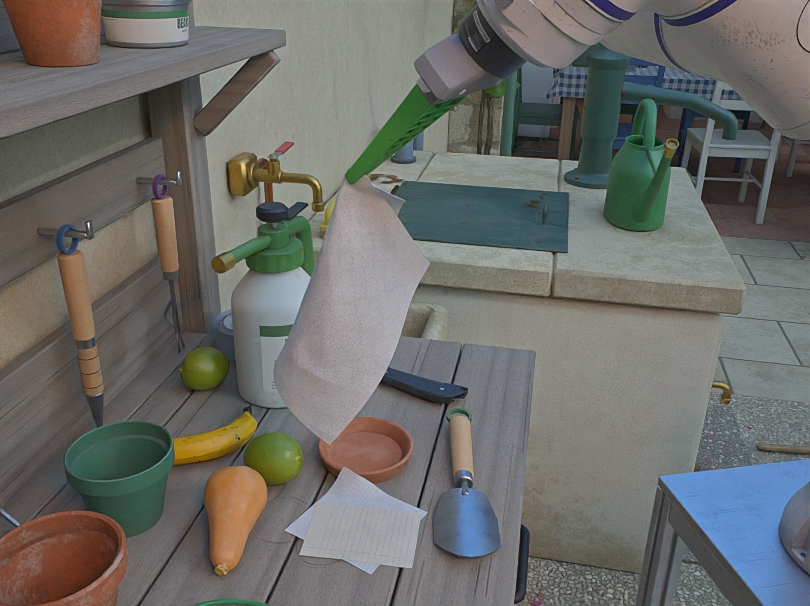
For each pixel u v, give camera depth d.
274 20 1.627
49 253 0.909
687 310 1.702
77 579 0.736
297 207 1.062
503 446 0.996
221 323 1.201
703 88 4.665
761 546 1.027
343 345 0.672
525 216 1.993
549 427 1.871
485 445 0.997
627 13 0.476
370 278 0.674
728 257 1.768
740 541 1.035
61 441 0.970
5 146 0.869
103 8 0.868
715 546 1.026
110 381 1.068
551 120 5.191
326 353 0.675
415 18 3.146
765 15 0.454
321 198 1.469
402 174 2.359
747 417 2.686
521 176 2.364
